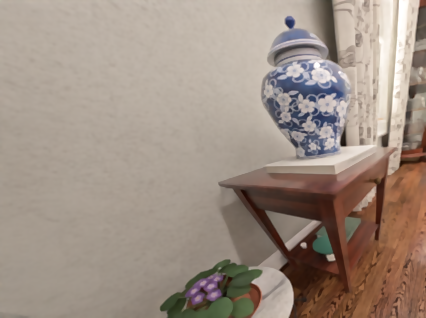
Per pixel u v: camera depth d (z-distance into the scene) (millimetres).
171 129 331
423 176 1648
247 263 602
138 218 325
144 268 352
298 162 368
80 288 281
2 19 178
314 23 560
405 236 860
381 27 1127
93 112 247
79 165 250
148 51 276
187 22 304
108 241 297
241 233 547
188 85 333
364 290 613
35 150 217
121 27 246
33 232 231
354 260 581
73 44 218
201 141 382
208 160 406
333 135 357
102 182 274
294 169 357
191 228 414
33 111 208
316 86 263
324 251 535
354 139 802
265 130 519
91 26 225
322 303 588
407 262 704
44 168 226
